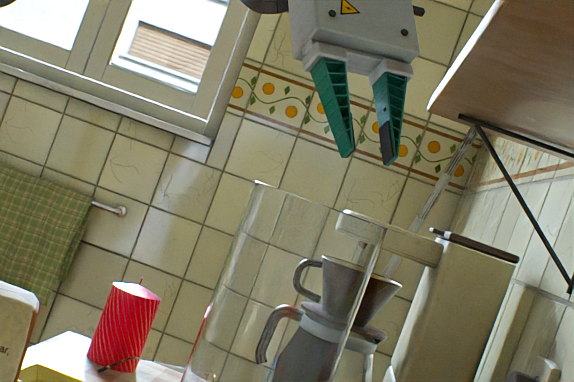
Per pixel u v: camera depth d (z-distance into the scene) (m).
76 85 2.380
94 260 2.325
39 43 2.389
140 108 2.365
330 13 0.668
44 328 2.332
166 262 2.311
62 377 0.998
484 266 1.046
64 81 2.383
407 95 2.275
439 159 2.264
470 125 0.990
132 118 2.332
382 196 2.273
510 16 0.508
